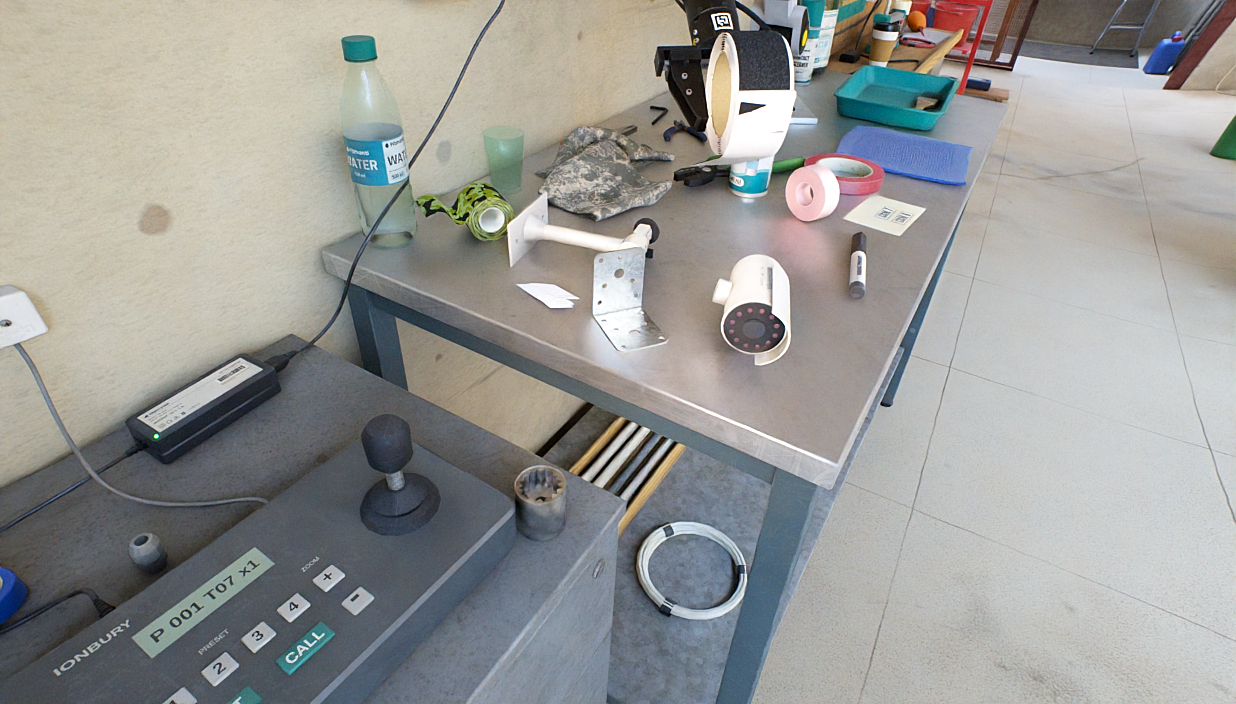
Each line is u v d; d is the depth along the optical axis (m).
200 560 0.468
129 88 0.559
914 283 0.754
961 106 1.356
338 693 0.408
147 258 0.618
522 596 0.505
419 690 0.446
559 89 1.070
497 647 0.473
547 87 1.042
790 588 1.141
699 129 0.750
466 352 1.094
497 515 0.510
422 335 0.987
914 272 0.775
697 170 0.970
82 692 0.396
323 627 0.429
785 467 0.548
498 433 1.271
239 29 0.618
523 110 1.011
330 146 0.747
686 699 0.983
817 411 0.569
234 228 0.683
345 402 0.675
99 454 0.605
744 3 1.568
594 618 0.627
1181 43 5.103
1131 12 5.987
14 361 0.559
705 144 1.108
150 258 0.621
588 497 0.585
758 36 0.646
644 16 1.213
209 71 0.608
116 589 0.497
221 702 0.391
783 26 1.162
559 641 0.563
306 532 0.491
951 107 1.346
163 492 0.572
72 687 0.399
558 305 0.683
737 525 1.244
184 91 0.596
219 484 0.583
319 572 0.465
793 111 1.235
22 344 0.559
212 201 0.653
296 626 0.431
